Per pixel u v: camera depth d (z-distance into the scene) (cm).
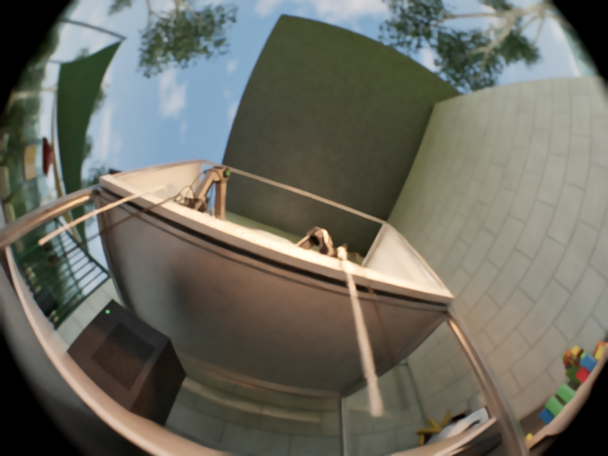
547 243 50.0
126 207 38.9
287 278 45.5
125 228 46.5
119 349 24.5
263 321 57.6
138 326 34.5
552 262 43.3
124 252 50.8
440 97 215.6
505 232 89.0
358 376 75.3
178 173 98.8
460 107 158.8
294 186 285.0
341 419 67.9
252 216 305.4
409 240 220.6
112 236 48.4
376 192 284.1
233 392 78.0
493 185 108.0
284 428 65.3
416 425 70.6
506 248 85.0
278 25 182.0
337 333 59.0
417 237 205.9
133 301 63.1
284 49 201.9
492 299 83.8
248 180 282.9
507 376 41.3
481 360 27.6
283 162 271.6
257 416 68.3
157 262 50.9
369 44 192.3
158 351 32.2
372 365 70.1
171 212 40.7
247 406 72.5
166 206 41.1
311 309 54.3
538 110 49.9
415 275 83.0
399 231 251.6
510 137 87.3
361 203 291.7
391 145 255.2
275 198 292.9
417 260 82.7
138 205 41.5
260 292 52.3
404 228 241.0
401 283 48.5
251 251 43.9
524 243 69.6
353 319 55.9
